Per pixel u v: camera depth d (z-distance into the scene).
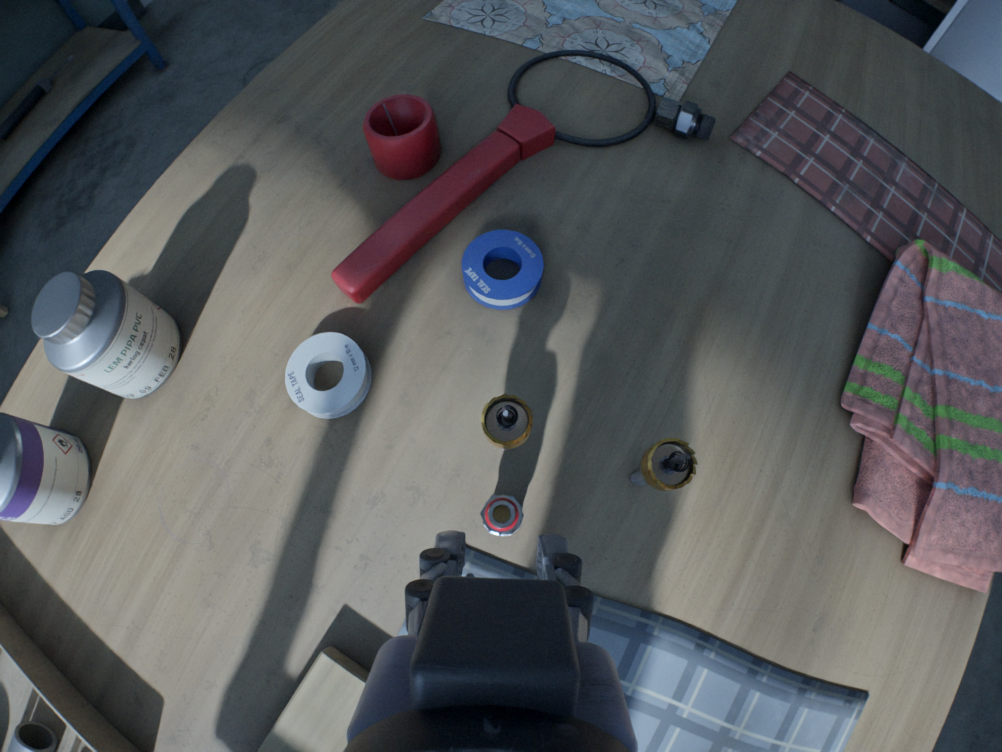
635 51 0.387
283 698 0.251
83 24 1.513
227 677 0.254
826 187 0.338
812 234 0.328
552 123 0.362
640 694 0.246
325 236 0.337
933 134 0.364
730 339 0.306
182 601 0.268
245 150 0.368
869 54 0.399
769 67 0.385
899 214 0.330
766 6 0.418
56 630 0.260
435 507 0.282
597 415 0.294
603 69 0.379
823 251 0.324
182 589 0.270
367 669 0.256
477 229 0.334
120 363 0.263
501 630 0.091
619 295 0.316
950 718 0.861
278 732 0.231
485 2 0.415
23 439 0.235
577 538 0.274
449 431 0.294
